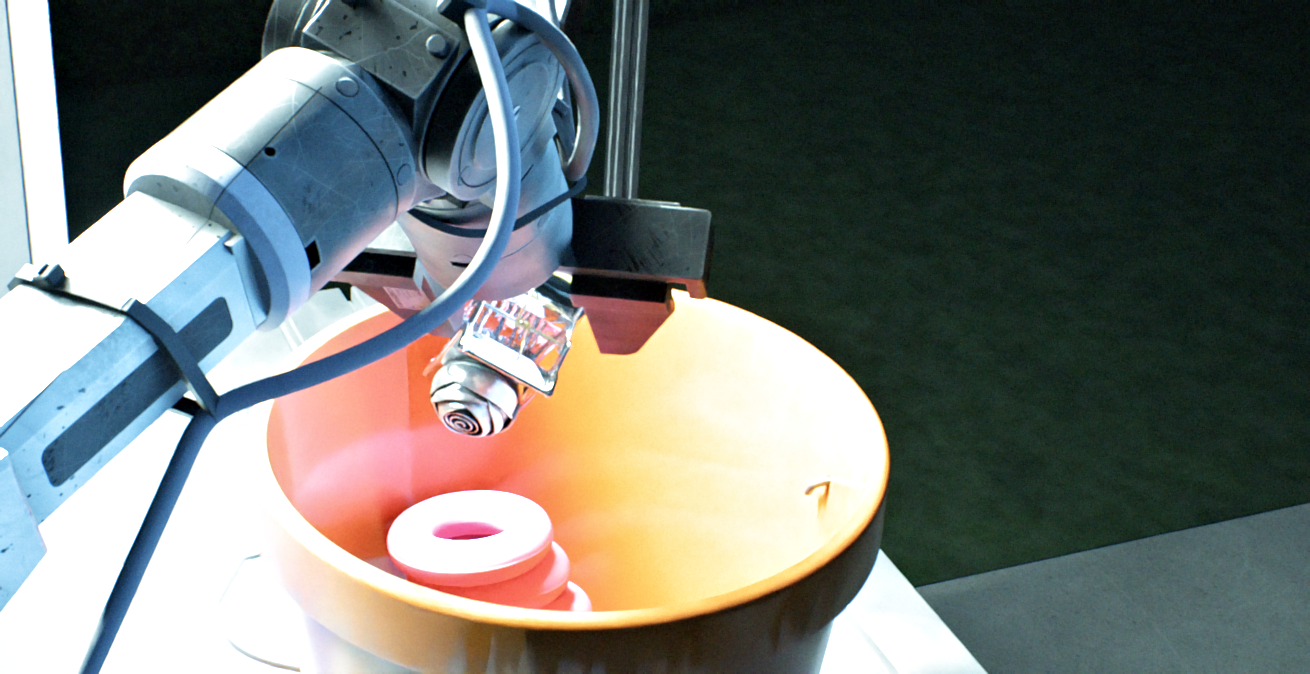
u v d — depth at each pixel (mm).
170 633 1191
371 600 790
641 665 784
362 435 970
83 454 534
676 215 748
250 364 1441
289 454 912
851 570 834
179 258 554
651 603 1048
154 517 553
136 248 558
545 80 632
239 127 570
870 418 902
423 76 596
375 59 599
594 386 1011
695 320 984
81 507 1289
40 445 520
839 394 927
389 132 589
